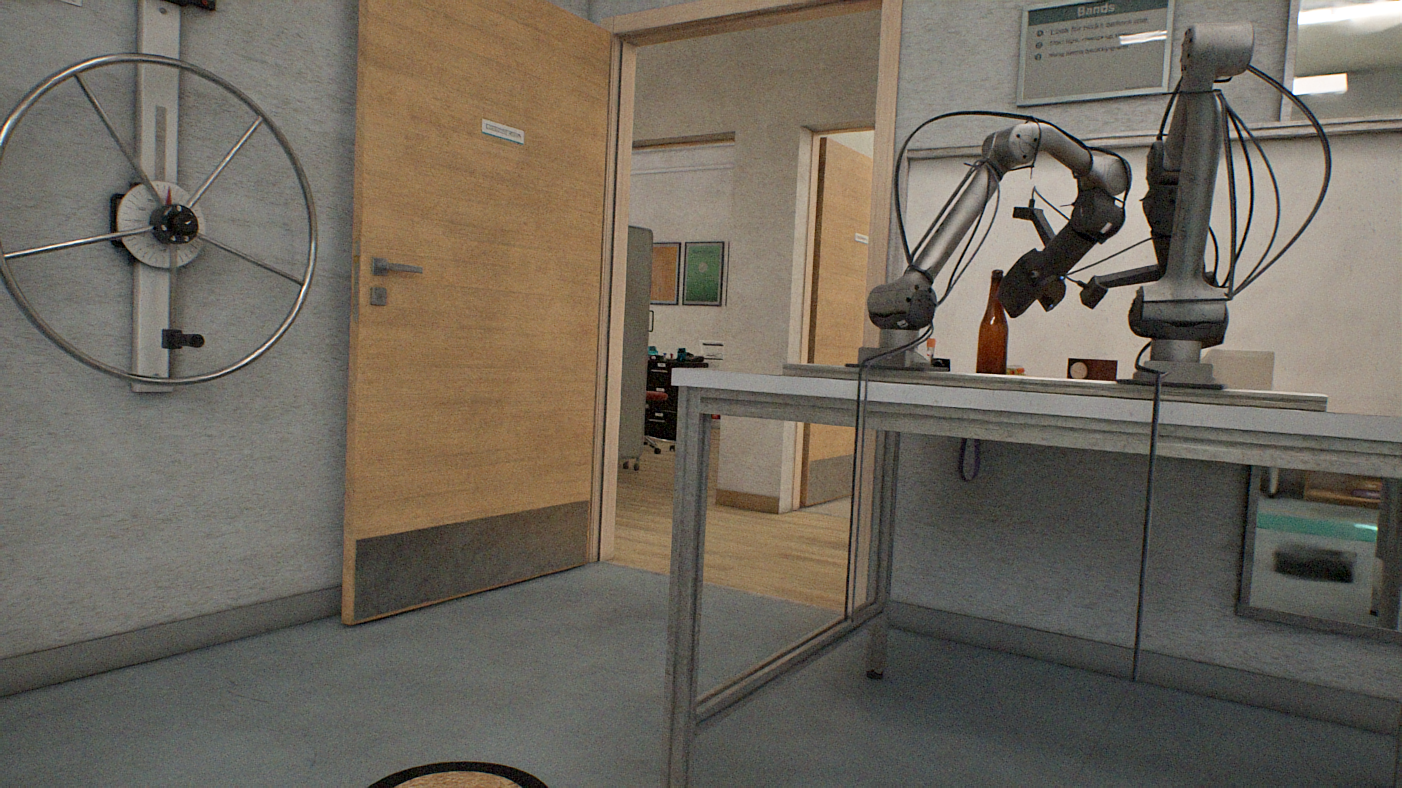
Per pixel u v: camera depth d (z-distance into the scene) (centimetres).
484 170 321.2
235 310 267.4
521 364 342.9
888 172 315.0
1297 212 218.4
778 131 518.0
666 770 176.8
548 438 358.0
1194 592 269.5
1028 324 249.4
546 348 353.4
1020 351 250.8
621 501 538.0
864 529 322.2
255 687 238.7
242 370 270.4
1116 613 280.8
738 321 534.2
